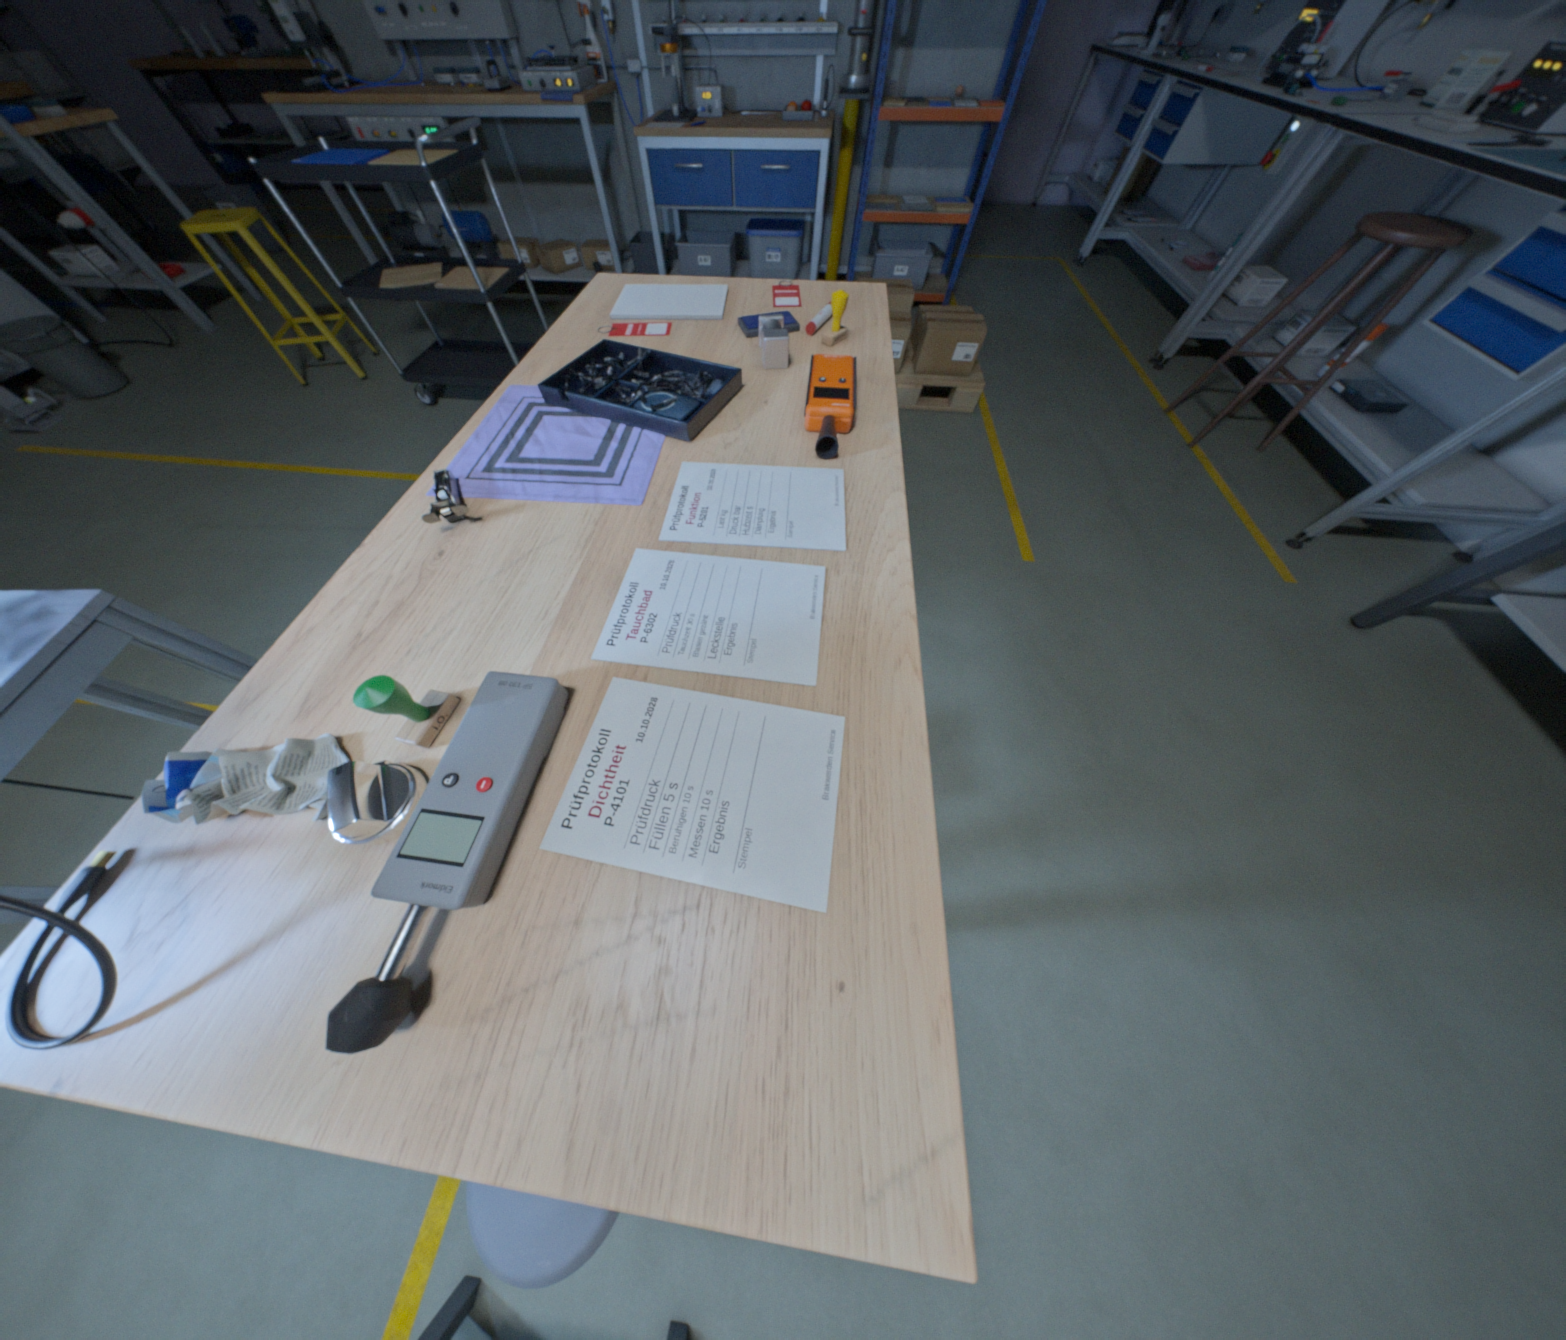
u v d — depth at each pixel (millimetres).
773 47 2236
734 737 314
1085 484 1875
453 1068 220
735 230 2895
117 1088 218
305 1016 232
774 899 259
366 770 276
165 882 268
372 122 2277
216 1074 220
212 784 286
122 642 528
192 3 3723
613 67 2232
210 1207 787
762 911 256
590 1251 527
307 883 267
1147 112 2705
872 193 2664
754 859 270
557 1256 517
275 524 1785
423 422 2190
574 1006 233
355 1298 731
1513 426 1553
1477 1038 895
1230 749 1232
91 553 1704
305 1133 208
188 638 588
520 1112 212
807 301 737
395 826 273
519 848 276
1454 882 1048
